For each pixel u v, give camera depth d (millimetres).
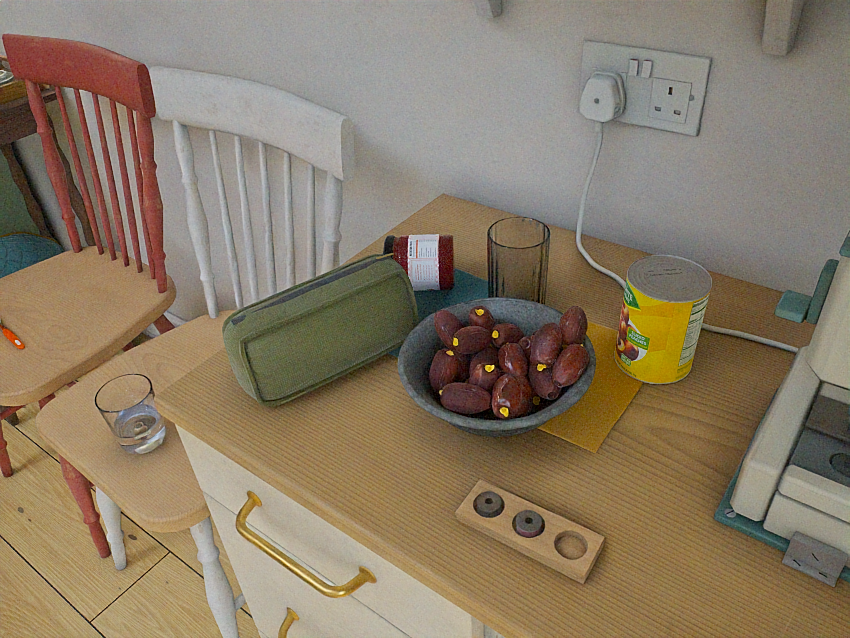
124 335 1322
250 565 861
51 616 1361
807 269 789
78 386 1203
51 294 1453
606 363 712
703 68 737
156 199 1302
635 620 498
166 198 1600
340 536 637
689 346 661
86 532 1513
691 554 536
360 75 1043
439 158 1035
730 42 713
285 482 620
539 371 622
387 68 1004
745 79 723
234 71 1215
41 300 1438
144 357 1258
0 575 1442
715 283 809
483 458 624
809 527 511
